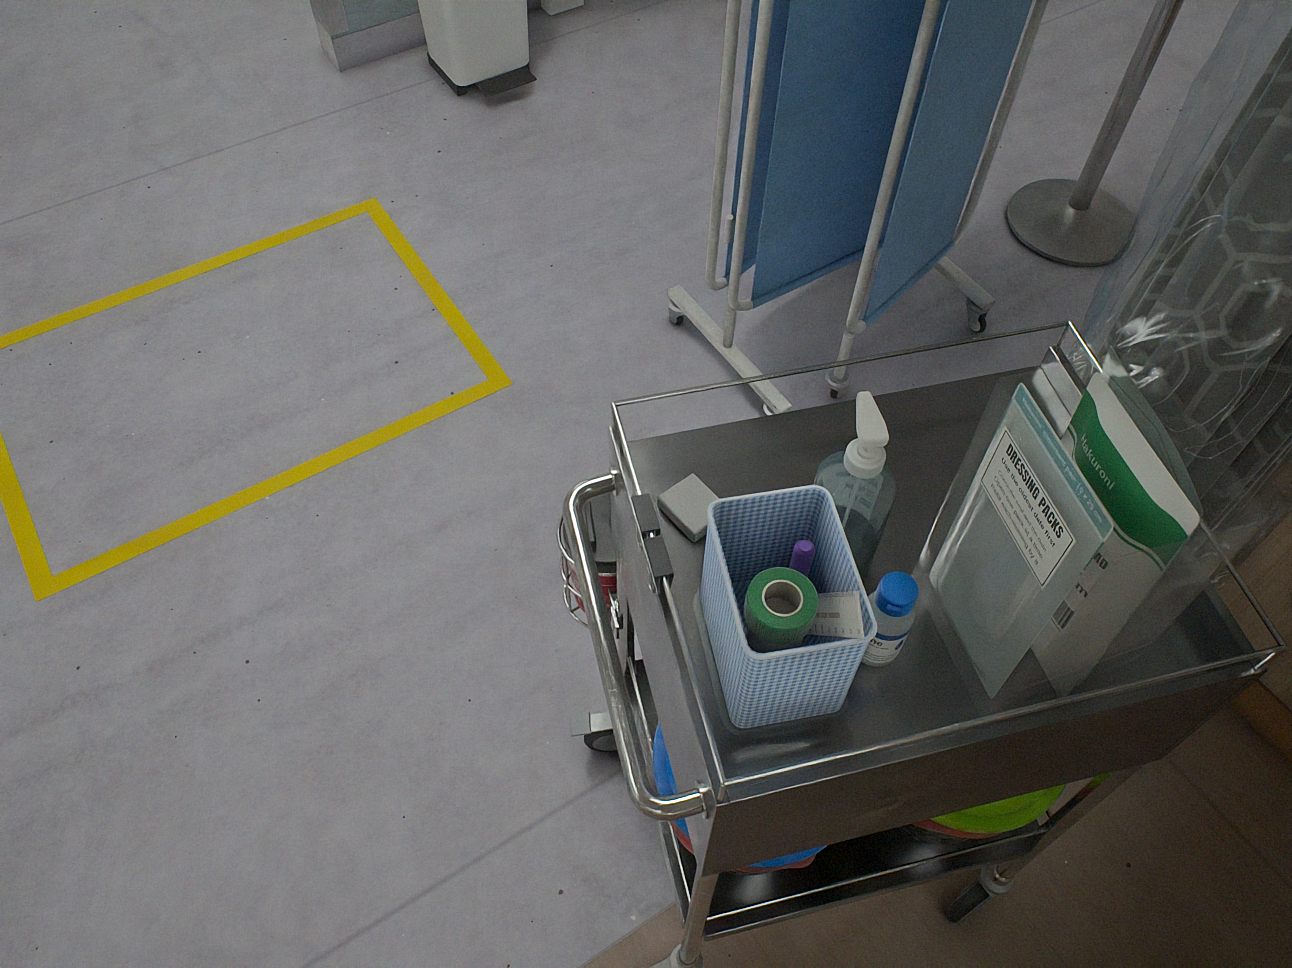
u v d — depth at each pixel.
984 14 1.674
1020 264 2.517
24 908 1.612
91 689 1.827
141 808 1.706
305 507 2.061
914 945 1.606
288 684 1.840
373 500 2.074
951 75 1.714
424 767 1.756
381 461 2.131
